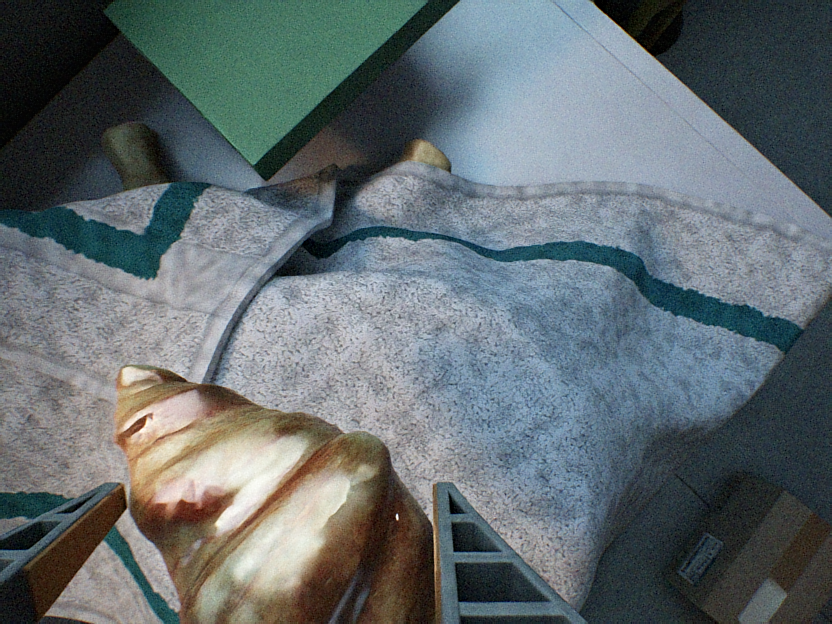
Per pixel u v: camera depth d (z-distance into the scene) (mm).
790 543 1023
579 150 360
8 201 359
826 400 1189
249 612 118
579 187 354
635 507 329
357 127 362
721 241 352
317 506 127
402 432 237
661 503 1175
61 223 272
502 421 234
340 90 276
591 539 232
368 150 361
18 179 360
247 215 275
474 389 235
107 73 365
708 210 353
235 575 121
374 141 361
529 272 289
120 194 282
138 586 263
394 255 291
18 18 320
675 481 1178
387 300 237
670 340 338
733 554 1032
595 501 234
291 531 123
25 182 360
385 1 274
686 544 1165
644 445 285
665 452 320
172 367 240
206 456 135
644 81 363
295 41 273
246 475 134
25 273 268
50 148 362
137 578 261
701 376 332
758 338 347
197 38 273
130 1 274
